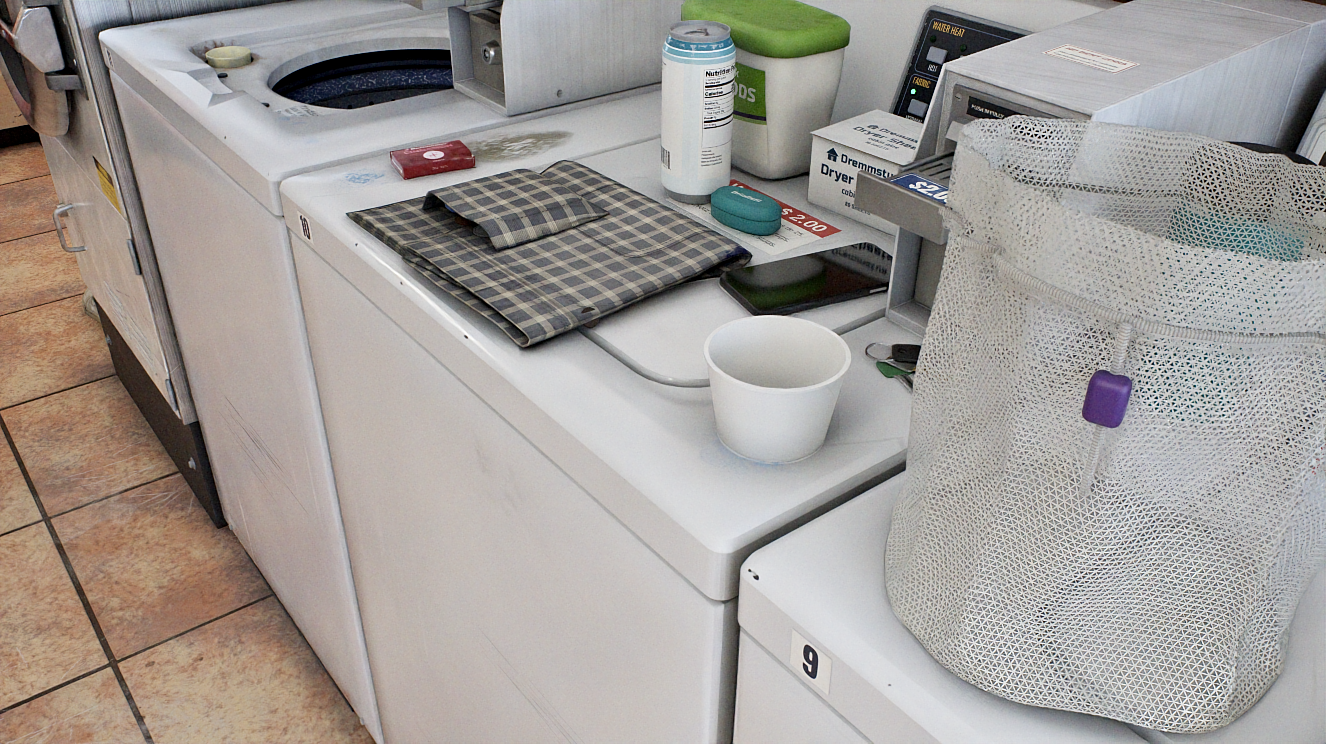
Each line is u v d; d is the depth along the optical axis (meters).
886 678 0.560
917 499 0.677
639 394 0.771
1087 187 0.581
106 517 2.058
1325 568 0.627
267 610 1.861
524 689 0.996
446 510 1.006
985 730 0.529
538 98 1.259
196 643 1.795
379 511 1.180
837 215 1.028
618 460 0.712
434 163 1.093
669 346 0.825
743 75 1.043
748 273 0.907
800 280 0.898
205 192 1.334
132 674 1.738
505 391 0.812
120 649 1.782
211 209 1.337
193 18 1.581
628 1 1.277
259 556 1.835
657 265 0.904
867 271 0.913
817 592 0.608
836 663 0.584
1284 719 0.535
